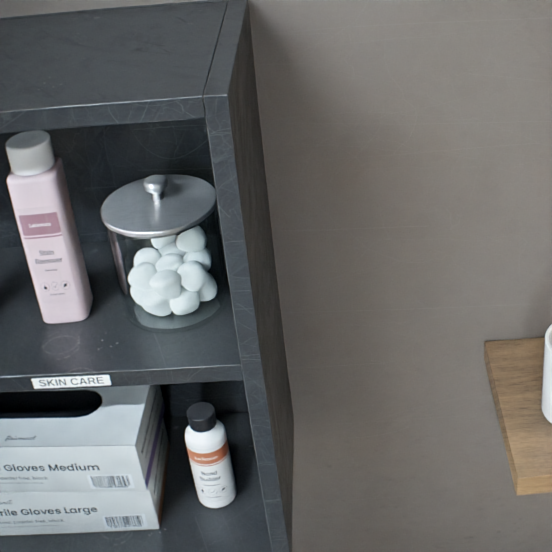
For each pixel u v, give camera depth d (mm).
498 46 921
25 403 977
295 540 1265
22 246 978
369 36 903
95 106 671
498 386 1039
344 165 974
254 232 818
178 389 1098
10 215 957
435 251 1039
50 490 924
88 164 936
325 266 1036
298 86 923
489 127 966
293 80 920
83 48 770
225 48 757
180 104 677
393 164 978
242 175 748
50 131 913
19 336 845
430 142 969
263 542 955
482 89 943
